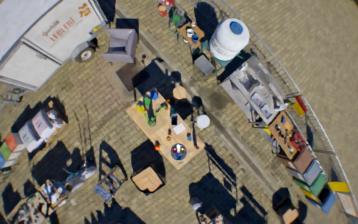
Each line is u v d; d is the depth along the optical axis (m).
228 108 4.174
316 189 3.333
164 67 4.084
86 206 3.434
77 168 3.361
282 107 3.204
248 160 4.105
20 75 2.347
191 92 4.103
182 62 4.151
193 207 3.436
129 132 3.809
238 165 4.055
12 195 3.057
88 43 3.405
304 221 4.144
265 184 4.096
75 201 3.405
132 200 3.628
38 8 1.898
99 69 3.868
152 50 4.094
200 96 4.116
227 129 4.115
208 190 3.890
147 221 3.605
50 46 2.583
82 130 3.655
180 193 3.797
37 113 3.184
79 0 2.305
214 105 4.133
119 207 3.560
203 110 4.093
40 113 3.131
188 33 3.502
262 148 4.187
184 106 4.040
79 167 3.422
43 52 2.531
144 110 3.088
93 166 3.505
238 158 4.078
